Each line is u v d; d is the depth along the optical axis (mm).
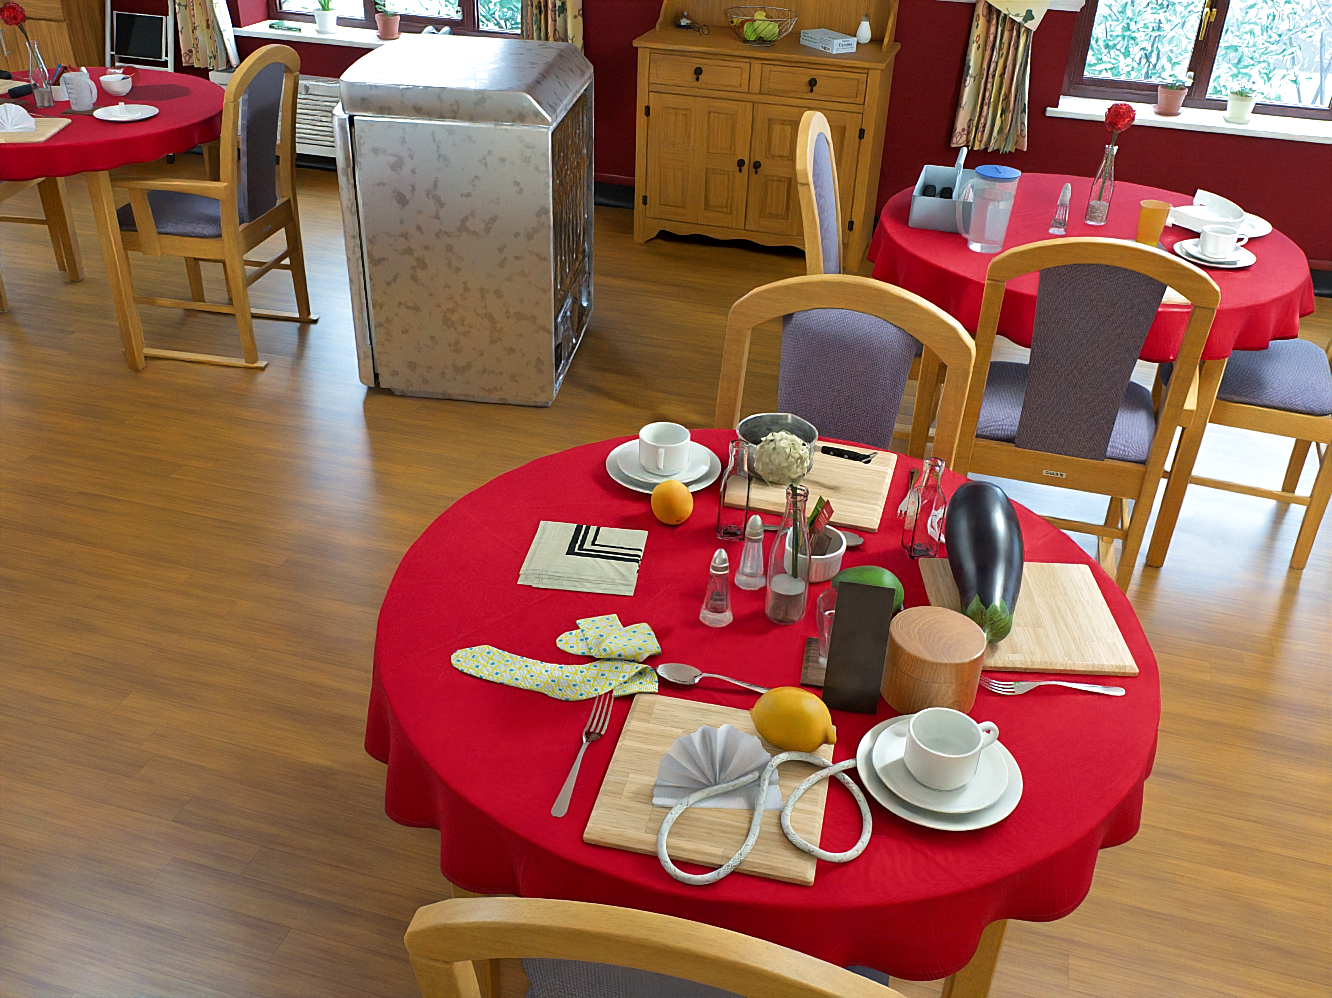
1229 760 2565
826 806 1374
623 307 4585
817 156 3151
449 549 1793
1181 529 3352
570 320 3946
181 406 3783
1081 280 2459
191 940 2094
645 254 5087
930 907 1274
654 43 4751
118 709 2588
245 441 3605
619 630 1620
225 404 3804
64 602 2903
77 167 3568
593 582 1727
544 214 3498
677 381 4051
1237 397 3041
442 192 3500
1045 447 2743
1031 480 2791
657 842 1294
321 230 5211
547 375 3762
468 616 1655
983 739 1369
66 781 2404
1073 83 5048
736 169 4921
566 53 3833
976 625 1516
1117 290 2451
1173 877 2285
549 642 1612
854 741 1467
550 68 3630
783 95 4724
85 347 4128
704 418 3828
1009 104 4820
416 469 3497
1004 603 1591
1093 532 2819
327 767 2460
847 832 1341
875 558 1810
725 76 4745
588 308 4388
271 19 5934
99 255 4872
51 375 3938
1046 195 3408
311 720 2578
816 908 1253
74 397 3811
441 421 3754
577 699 1512
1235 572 3178
